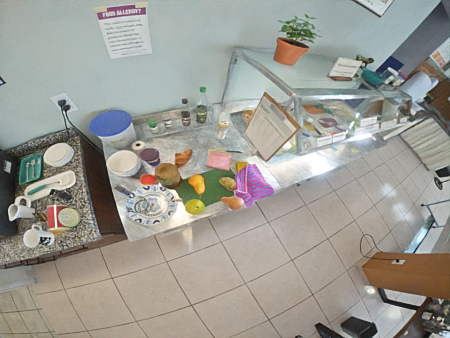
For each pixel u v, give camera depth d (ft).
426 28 2.532
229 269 4.293
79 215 1.820
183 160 2.463
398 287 3.193
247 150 2.913
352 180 6.597
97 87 1.819
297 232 5.125
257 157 2.875
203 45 1.826
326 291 4.258
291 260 4.654
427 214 6.591
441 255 2.627
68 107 1.786
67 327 2.508
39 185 1.867
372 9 1.456
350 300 4.138
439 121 6.550
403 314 3.821
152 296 3.596
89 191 2.124
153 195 2.229
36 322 2.248
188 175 2.504
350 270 4.692
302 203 5.664
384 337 3.286
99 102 2.066
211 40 1.782
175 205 2.147
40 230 1.509
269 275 4.350
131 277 3.748
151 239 4.352
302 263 4.647
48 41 0.938
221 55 2.087
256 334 3.387
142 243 4.254
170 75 2.146
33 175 1.891
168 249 4.304
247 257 4.531
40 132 1.962
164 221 2.128
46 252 1.505
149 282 3.775
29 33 0.736
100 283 3.479
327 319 3.757
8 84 1.060
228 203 2.245
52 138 2.120
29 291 2.724
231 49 2.026
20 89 1.217
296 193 5.818
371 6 1.392
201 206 2.038
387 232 5.643
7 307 2.126
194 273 4.100
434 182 8.115
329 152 3.262
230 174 2.619
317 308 3.946
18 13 0.482
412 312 3.850
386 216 6.018
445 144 6.750
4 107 1.257
